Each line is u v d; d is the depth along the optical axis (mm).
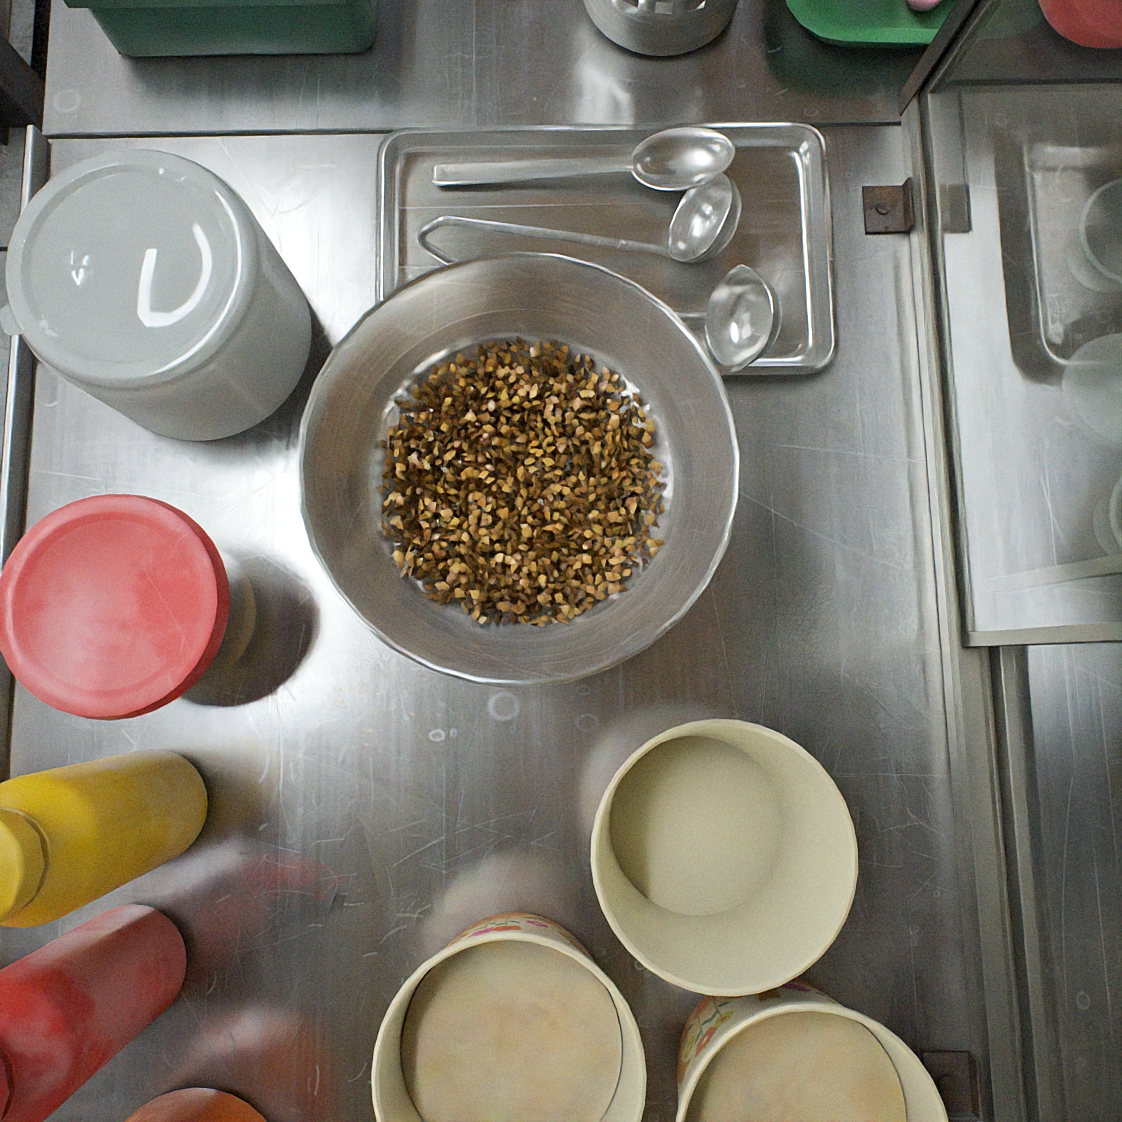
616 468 345
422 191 504
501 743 462
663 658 467
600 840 389
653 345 331
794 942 389
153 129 511
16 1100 316
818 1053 398
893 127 508
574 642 323
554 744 461
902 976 445
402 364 343
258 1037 442
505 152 505
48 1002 336
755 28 518
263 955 448
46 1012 333
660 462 349
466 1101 395
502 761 460
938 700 463
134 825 372
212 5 470
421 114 511
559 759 460
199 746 462
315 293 497
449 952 373
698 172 494
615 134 497
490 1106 395
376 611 311
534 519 342
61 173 507
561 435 352
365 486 343
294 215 503
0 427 1292
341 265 499
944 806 456
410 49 517
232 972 447
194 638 382
